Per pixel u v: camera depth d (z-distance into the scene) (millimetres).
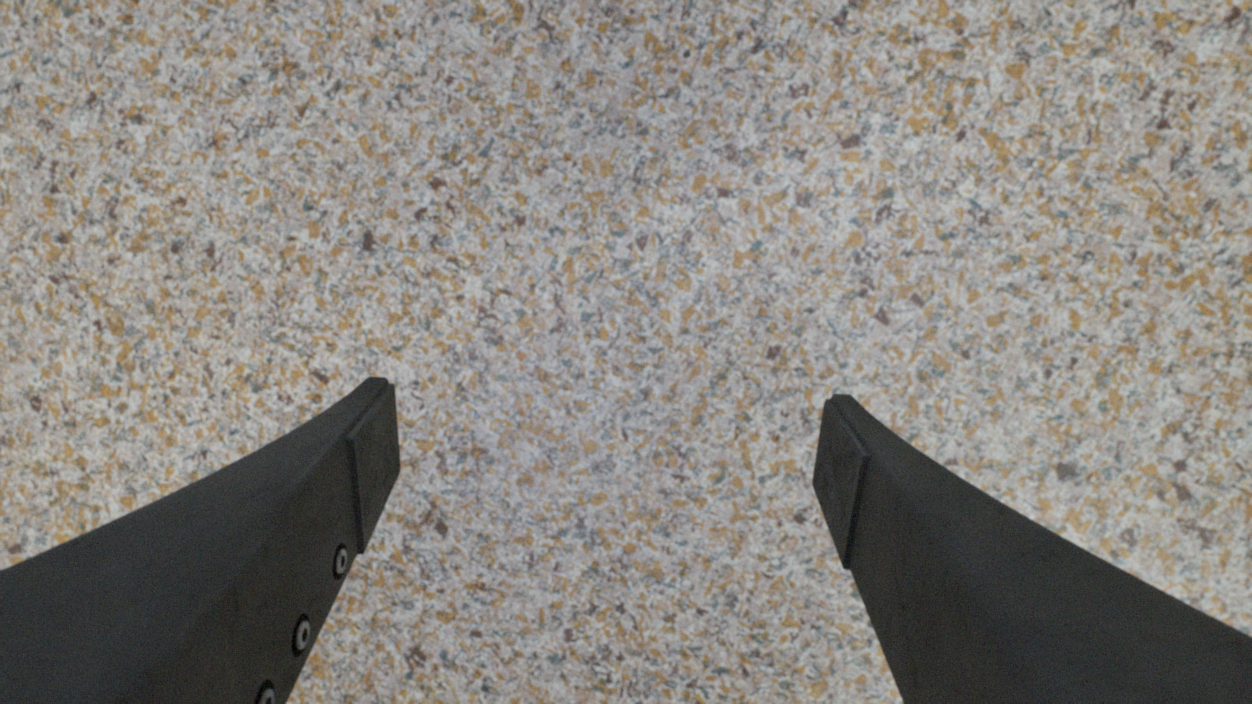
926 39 347
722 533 383
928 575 91
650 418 381
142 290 404
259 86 385
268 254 394
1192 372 350
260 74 384
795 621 384
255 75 384
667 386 378
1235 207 340
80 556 79
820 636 383
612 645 396
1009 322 356
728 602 386
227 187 392
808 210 361
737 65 358
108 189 400
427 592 404
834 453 126
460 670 407
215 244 397
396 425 133
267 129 387
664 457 382
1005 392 360
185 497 91
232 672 78
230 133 389
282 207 390
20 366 417
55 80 397
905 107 351
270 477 97
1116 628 76
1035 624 76
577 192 372
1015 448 362
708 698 393
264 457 102
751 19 355
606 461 386
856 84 353
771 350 370
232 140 389
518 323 383
